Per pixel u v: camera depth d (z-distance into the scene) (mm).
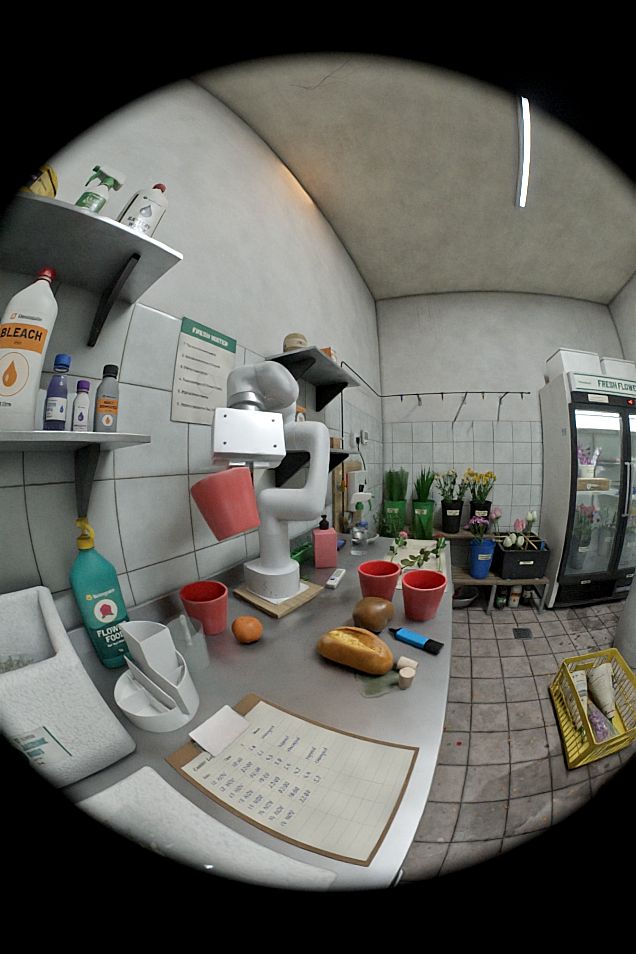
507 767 343
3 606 110
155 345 456
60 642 123
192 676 306
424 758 163
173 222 385
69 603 265
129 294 336
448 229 1239
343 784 136
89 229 134
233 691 292
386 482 2527
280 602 576
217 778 122
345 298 1598
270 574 591
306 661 388
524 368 1883
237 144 412
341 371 985
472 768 414
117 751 94
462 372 2157
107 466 381
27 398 153
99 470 364
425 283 2034
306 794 120
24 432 135
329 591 677
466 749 529
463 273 1753
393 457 2488
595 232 547
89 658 247
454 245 1407
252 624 434
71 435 195
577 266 1028
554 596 1346
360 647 364
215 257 560
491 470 2095
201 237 489
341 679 340
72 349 276
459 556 2238
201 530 611
